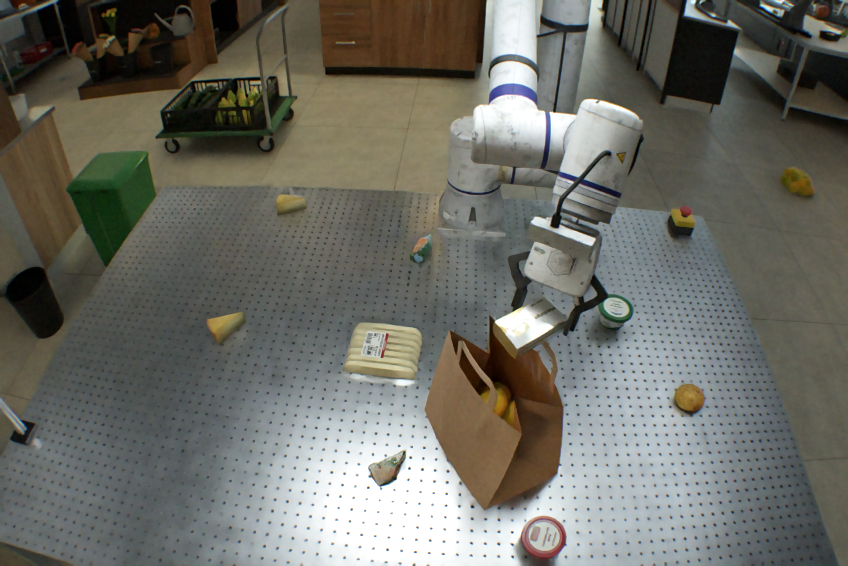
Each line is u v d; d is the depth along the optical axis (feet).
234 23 17.882
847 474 5.808
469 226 5.060
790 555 2.753
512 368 3.495
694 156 12.097
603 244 5.079
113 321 4.248
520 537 3.029
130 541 2.864
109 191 7.471
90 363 3.899
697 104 14.164
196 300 4.454
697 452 3.410
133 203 8.029
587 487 3.265
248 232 5.144
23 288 7.376
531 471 3.256
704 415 3.636
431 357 4.056
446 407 3.232
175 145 11.580
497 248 4.998
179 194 5.663
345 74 15.073
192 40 14.932
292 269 4.754
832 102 14.945
